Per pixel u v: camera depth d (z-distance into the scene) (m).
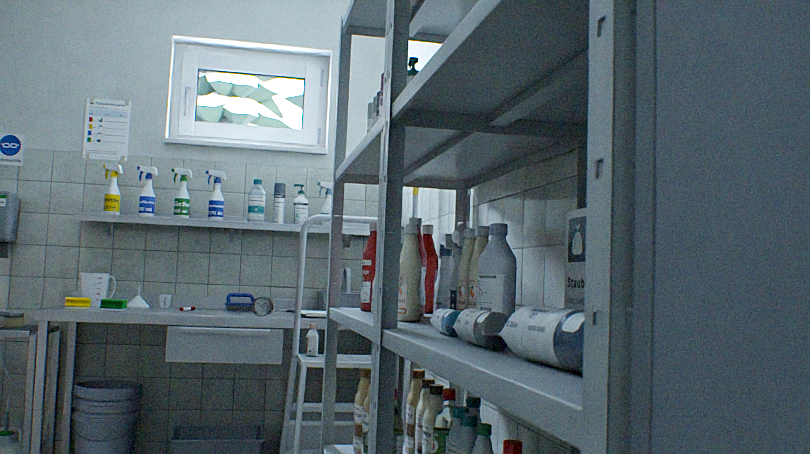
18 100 3.512
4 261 3.449
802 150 0.346
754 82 0.383
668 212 0.458
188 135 3.774
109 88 3.605
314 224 3.760
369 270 2.127
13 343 3.432
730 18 0.406
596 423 0.523
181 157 3.654
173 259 3.611
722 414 0.394
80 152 3.555
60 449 3.442
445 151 1.812
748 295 0.379
